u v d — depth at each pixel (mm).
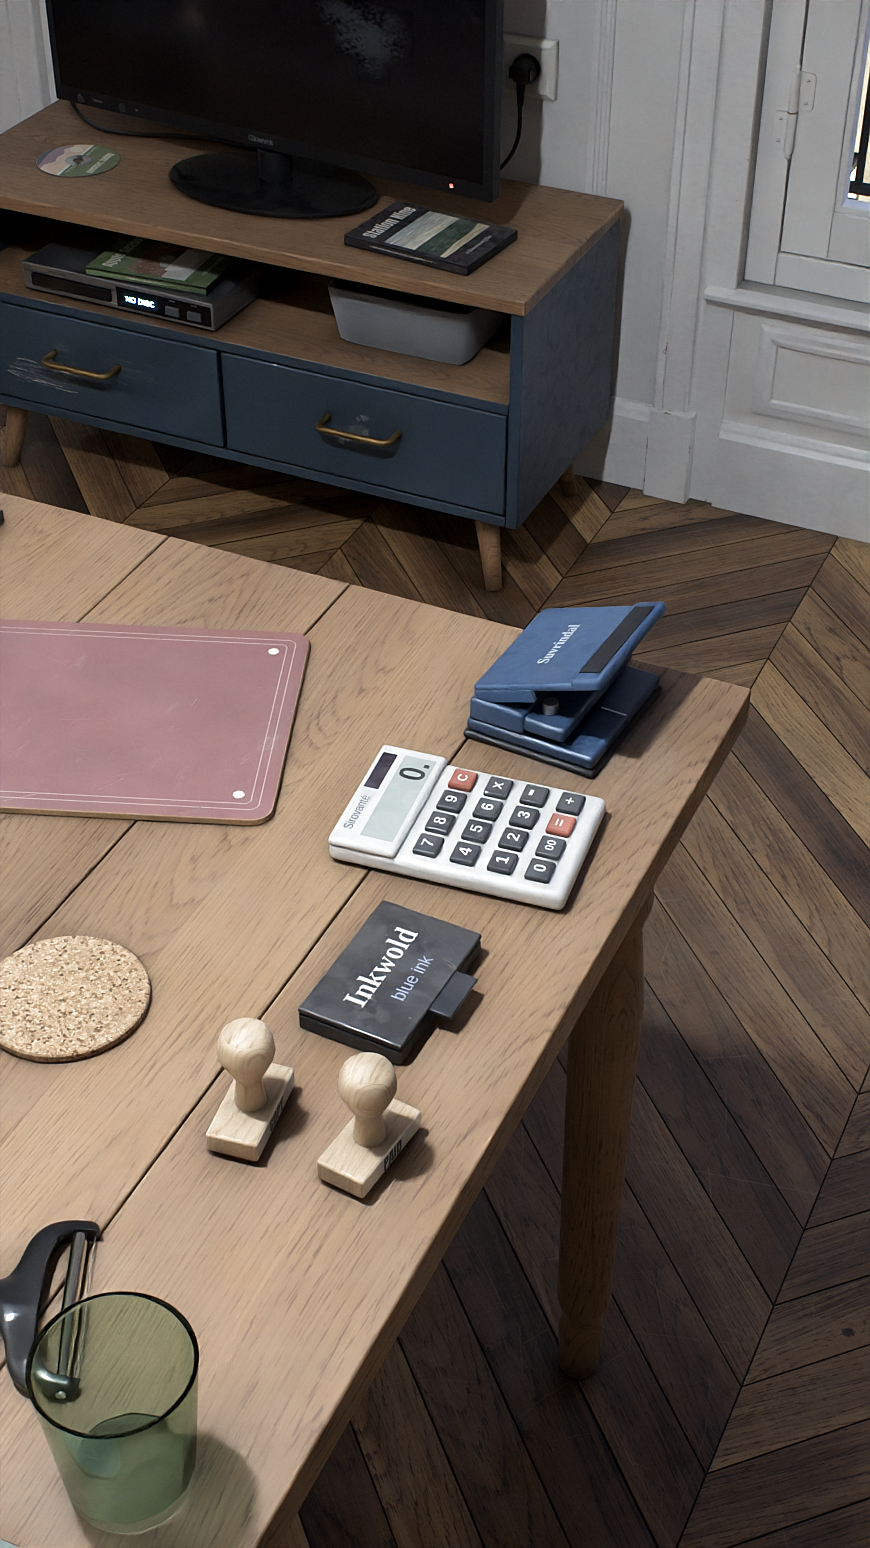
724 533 2991
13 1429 954
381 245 2638
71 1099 1118
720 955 2286
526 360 2612
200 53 2731
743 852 2425
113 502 3055
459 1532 1727
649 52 2699
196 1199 1063
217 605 1501
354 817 1276
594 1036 1548
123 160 2893
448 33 2515
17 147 2930
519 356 2596
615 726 1360
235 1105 1090
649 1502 1750
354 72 2619
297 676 1422
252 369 2793
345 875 1265
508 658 1368
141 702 1397
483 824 1272
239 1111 1087
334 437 2800
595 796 1326
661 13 2661
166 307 2807
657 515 3031
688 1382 1845
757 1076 2141
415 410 2714
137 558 1552
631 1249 1963
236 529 2996
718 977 2258
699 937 2309
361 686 1422
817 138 2701
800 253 2806
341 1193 1066
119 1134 1098
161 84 2795
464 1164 1082
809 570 2913
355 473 2821
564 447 2853
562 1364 1845
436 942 1193
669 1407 1824
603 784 1336
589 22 2705
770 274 2843
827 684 2694
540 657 1354
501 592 2866
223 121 2774
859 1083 2133
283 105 2706
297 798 1324
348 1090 1036
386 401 2726
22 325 2927
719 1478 1768
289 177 2805
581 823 1280
